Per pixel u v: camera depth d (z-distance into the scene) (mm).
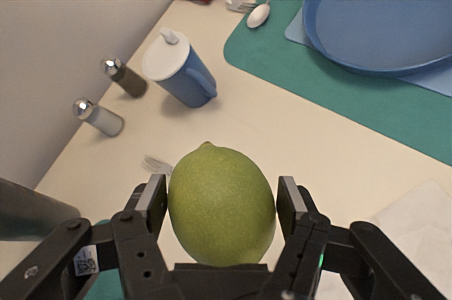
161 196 155
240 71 480
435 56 354
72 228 114
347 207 348
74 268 117
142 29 632
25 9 476
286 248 101
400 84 369
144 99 549
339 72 407
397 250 109
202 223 145
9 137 546
